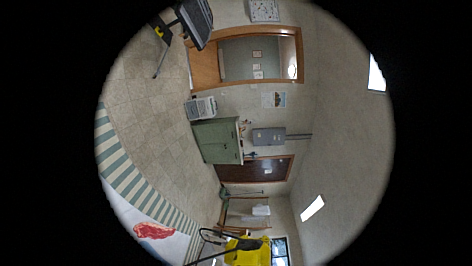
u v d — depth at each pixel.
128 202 0.088
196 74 1.661
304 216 1.653
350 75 0.640
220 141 1.649
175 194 1.019
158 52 0.678
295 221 2.155
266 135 1.781
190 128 1.571
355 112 0.700
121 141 0.442
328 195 1.123
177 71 1.111
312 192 1.624
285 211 2.554
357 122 0.689
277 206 2.776
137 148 0.605
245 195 3.098
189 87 1.483
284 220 2.284
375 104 0.422
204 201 1.730
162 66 0.812
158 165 0.847
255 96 1.551
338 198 0.889
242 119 1.766
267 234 1.980
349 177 0.777
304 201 1.896
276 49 2.598
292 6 0.661
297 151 2.046
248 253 0.053
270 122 1.760
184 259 0.145
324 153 1.370
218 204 2.414
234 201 3.136
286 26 0.891
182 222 0.220
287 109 1.614
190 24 0.377
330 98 1.109
